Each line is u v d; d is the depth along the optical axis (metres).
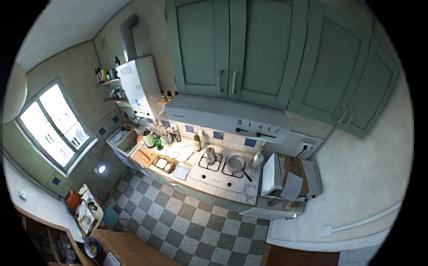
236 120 0.426
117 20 0.496
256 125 0.405
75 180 0.859
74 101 0.789
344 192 0.310
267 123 0.379
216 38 0.335
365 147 0.221
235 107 0.464
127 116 1.694
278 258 0.724
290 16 0.170
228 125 0.459
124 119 1.670
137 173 1.943
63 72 0.477
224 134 1.141
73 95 0.748
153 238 1.081
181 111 0.500
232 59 0.380
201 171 1.065
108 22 0.500
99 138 1.334
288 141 0.892
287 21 0.191
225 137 1.166
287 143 0.912
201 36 0.349
